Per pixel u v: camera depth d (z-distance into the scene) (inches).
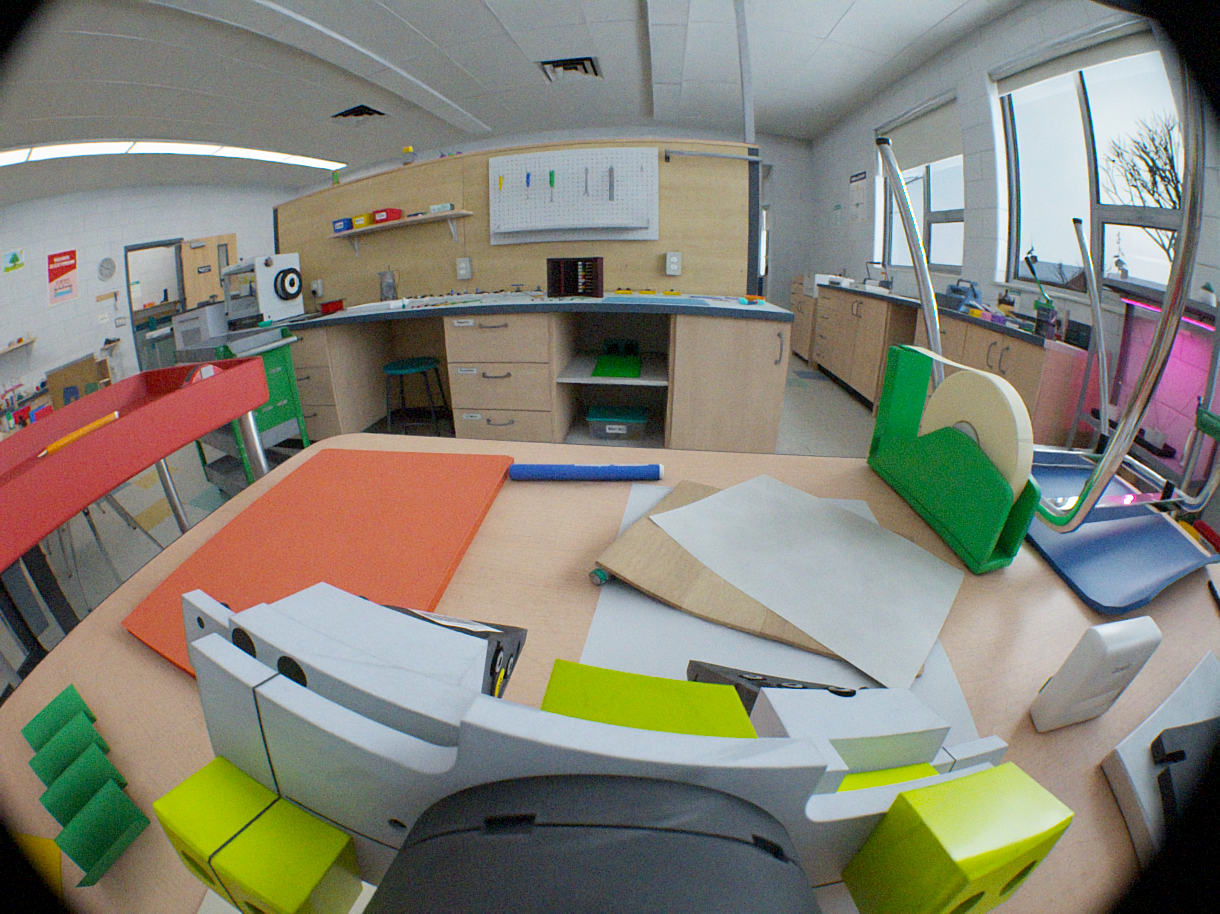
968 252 76.70
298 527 11.35
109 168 71.19
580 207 79.62
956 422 10.52
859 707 2.64
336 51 76.00
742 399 65.48
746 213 75.98
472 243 86.50
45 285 65.51
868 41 69.45
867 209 131.64
